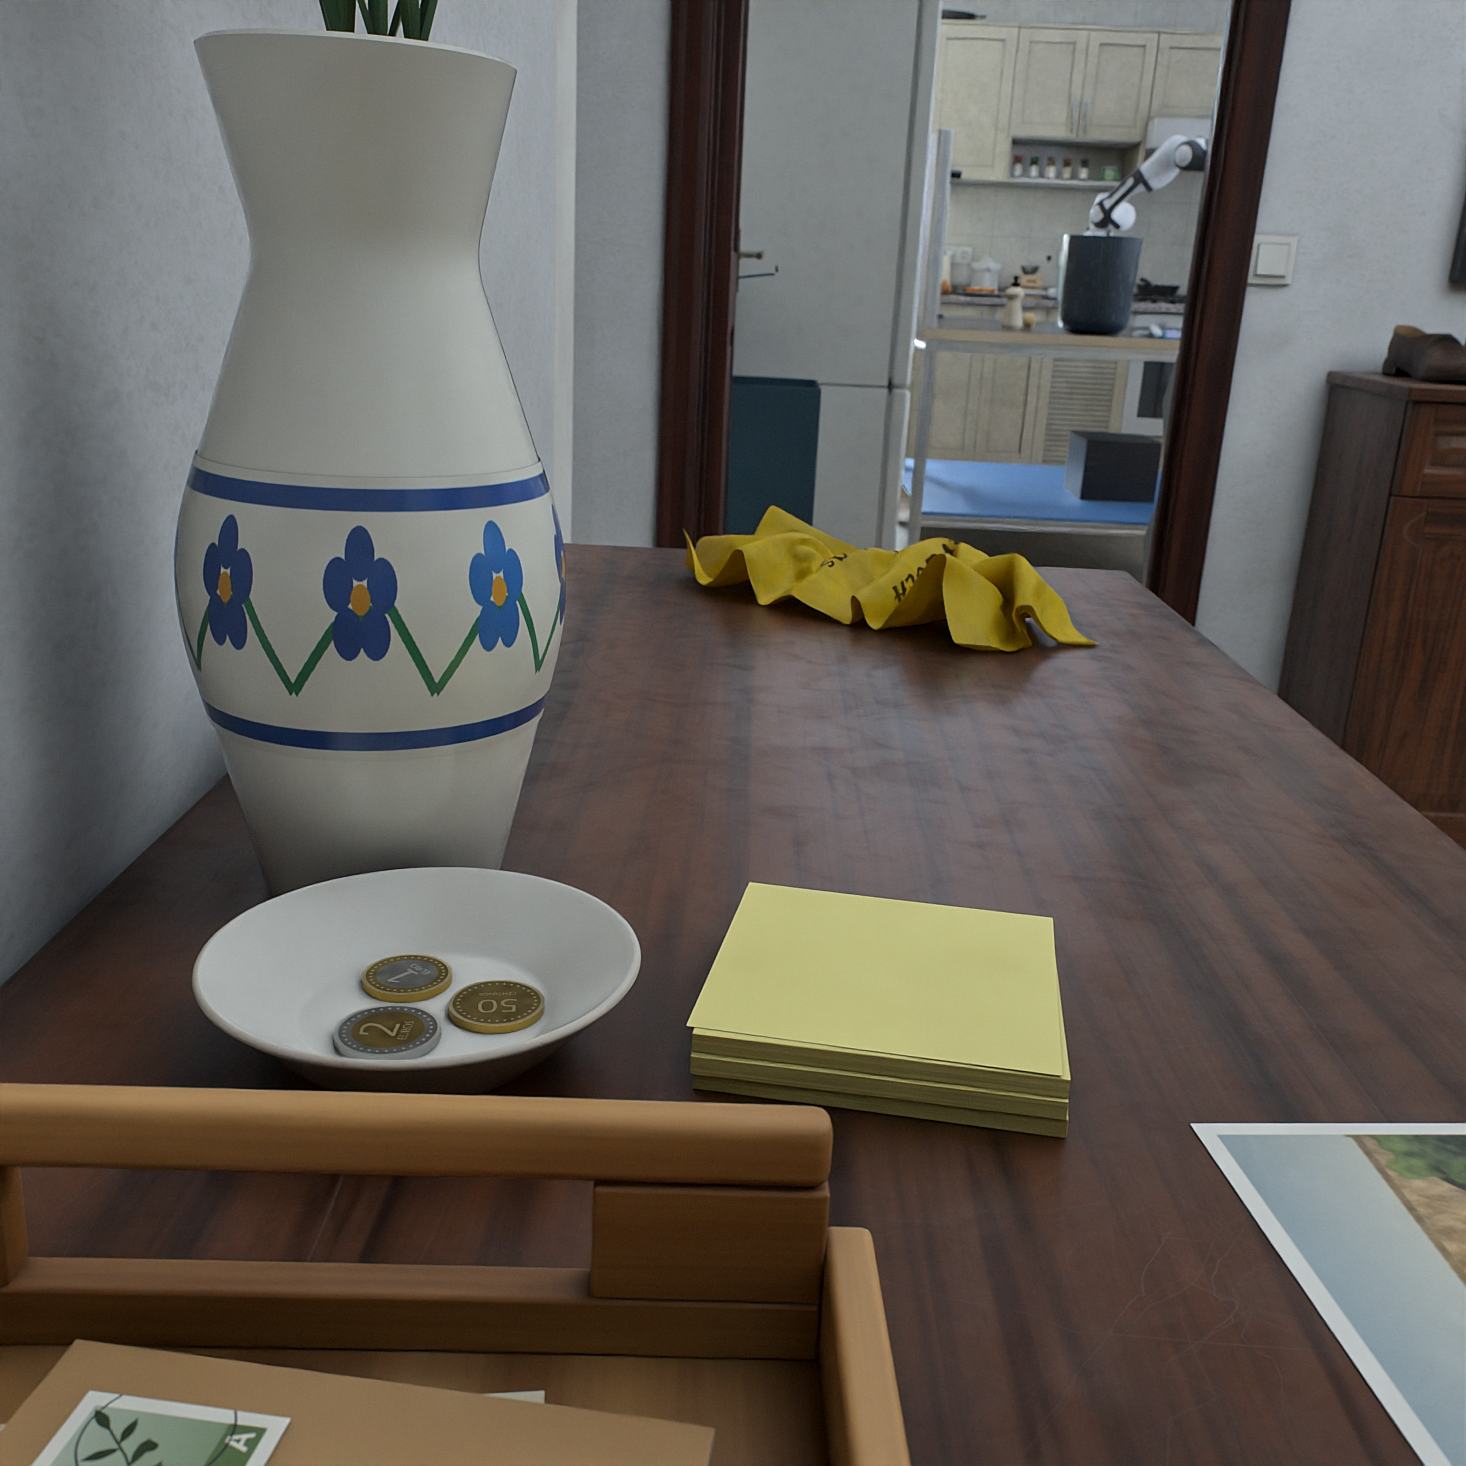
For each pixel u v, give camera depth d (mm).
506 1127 246
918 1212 315
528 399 1283
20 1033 368
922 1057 346
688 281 2643
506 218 1130
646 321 2680
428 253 390
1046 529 4964
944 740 636
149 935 423
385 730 401
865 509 4337
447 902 411
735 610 858
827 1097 352
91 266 435
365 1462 228
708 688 696
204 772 546
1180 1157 340
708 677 715
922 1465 249
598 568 955
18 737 404
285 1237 298
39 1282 256
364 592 385
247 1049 366
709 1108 252
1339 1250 310
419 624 391
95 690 450
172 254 494
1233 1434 259
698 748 609
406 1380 254
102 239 441
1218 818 559
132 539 472
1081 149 7482
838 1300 244
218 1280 258
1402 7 2504
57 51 409
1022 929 417
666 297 2651
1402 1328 288
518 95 1159
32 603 408
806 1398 254
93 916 433
